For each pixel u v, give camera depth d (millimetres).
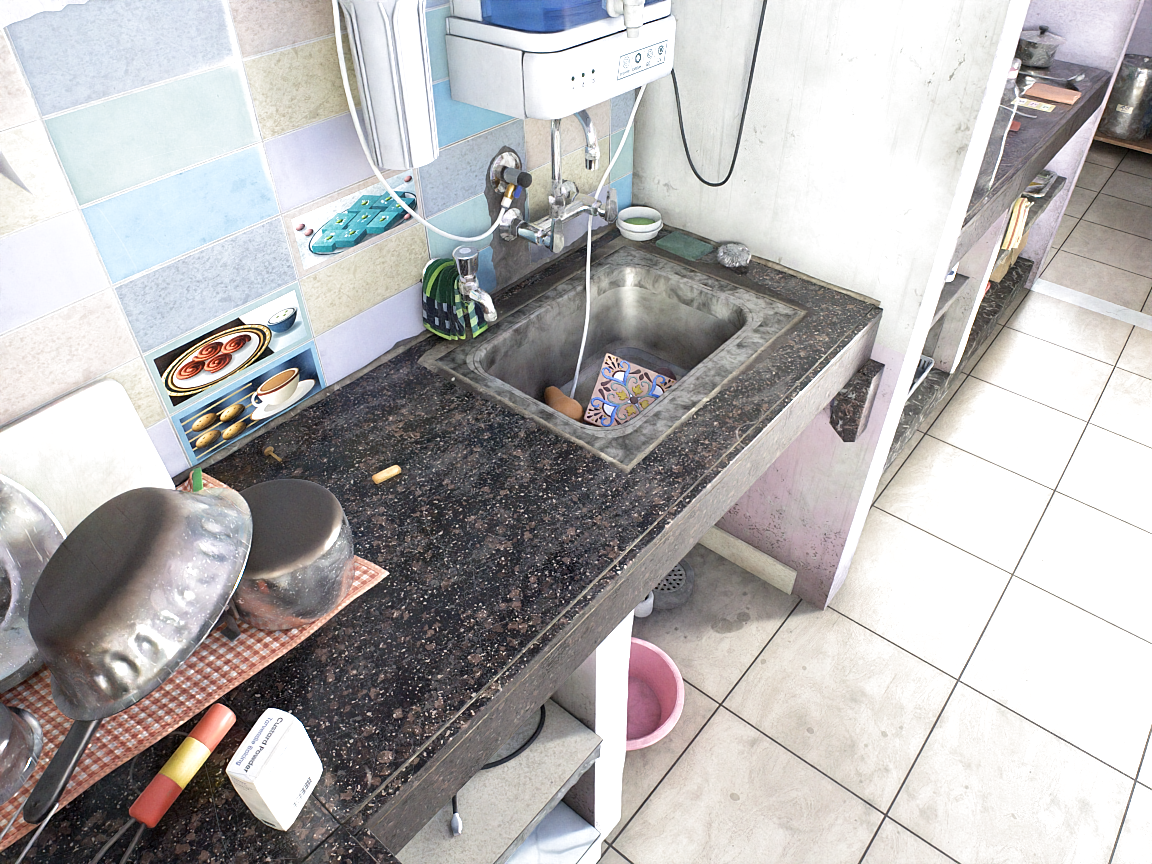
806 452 1712
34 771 761
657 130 1533
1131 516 2160
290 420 1180
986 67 1099
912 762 1637
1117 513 2170
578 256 1554
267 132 971
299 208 1057
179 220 931
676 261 1531
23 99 750
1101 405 2538
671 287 1491
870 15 1167
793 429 1277
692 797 1592
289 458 1116
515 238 1420
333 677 848
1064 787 1583
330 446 1134
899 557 2065
